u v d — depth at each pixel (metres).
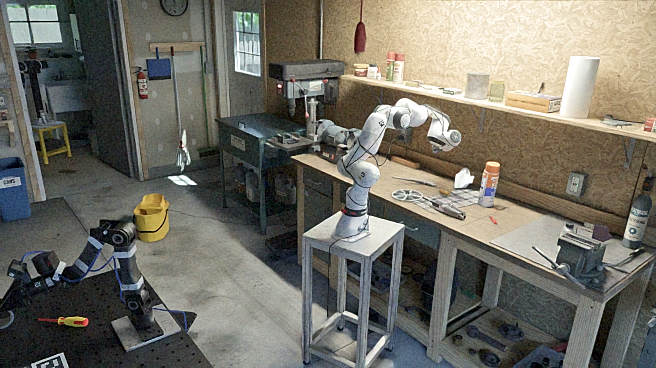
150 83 5.175
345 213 2.433
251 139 4.036
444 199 2.756
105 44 5.112
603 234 2.263
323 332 2.816
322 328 2.834
